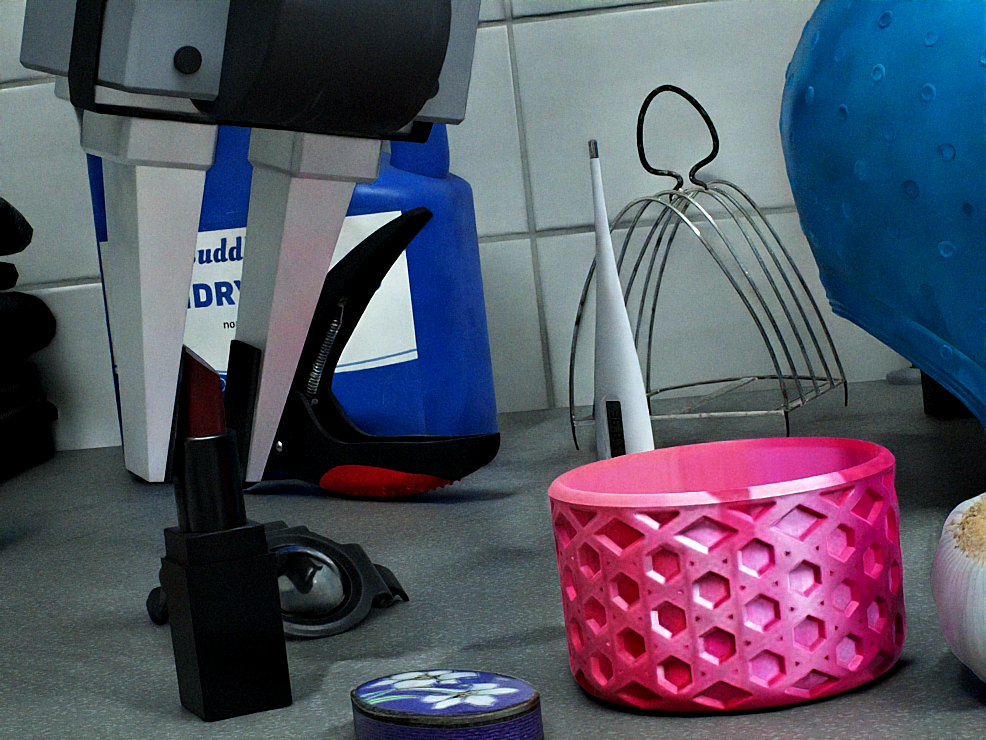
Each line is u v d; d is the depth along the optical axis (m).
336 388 0.896
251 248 0.527
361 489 0.829
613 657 0.479
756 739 0.450
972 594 0.444
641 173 1.050
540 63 1.053
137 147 0.486
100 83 0.474
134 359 0.507
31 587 0.721
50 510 0.897
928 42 0.628
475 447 0.783
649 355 0.977
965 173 0.625
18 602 0.696
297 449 0.853
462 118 0.509
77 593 0.701
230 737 0.498
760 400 1.003
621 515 0.471
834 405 0.957
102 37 0.472
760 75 1.035
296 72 0.462
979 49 0.616
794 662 0.466
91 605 0.678
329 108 0.475
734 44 1.035
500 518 0.759
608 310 0.638
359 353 0.893
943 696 0.466
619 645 0.478
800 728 0.454
